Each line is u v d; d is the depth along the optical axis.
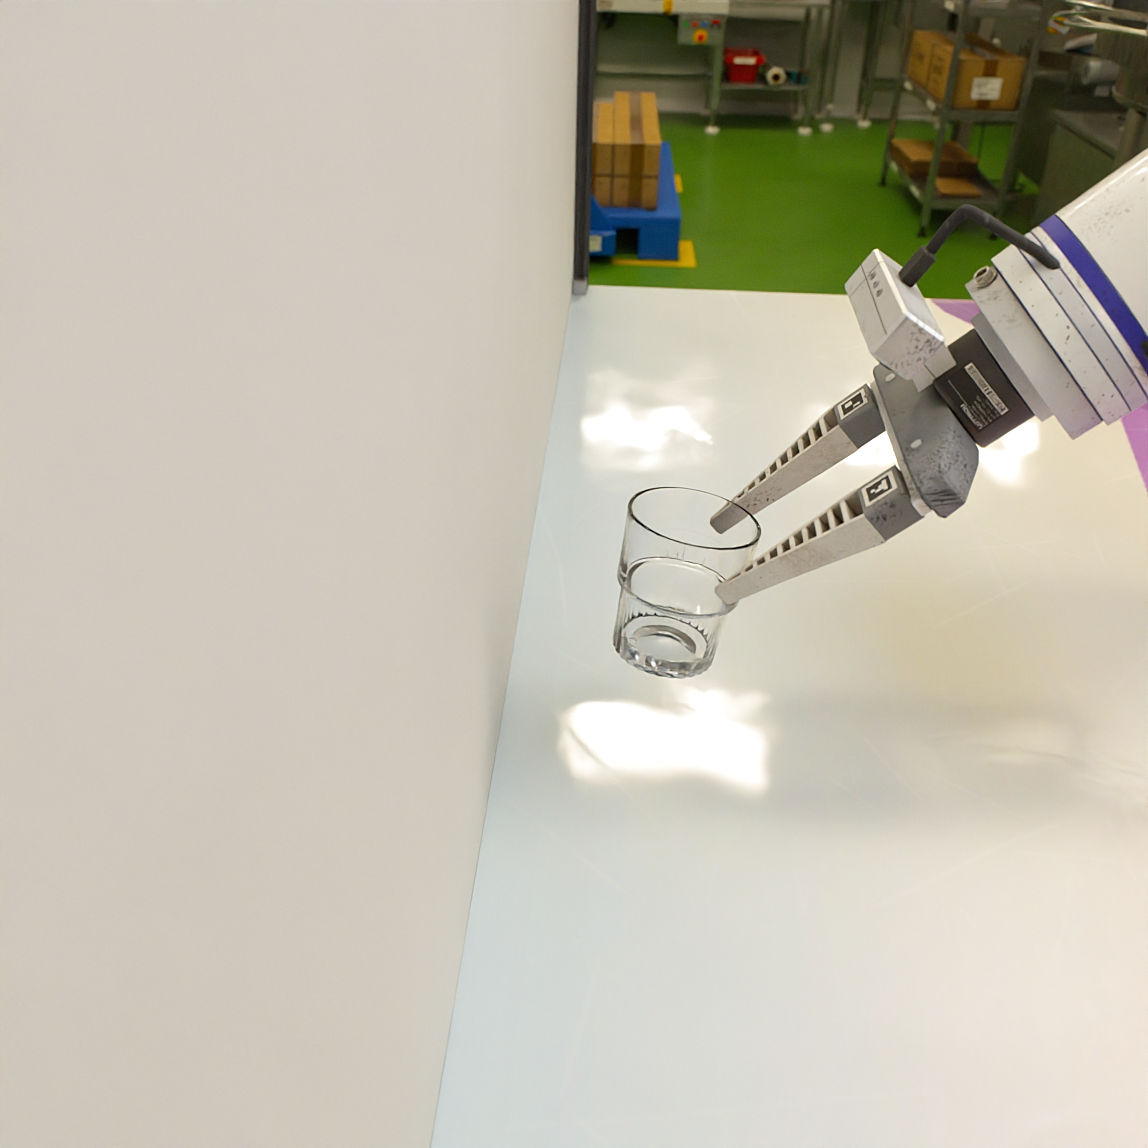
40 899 0.139
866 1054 0.543
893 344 0.506
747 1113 0.516
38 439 0.133
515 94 0.648
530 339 0.835
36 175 0.130
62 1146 0.147
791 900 0.622
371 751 0.332
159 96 0.162
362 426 0.301
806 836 0.662
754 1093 0.525
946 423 0.536
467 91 0.461
